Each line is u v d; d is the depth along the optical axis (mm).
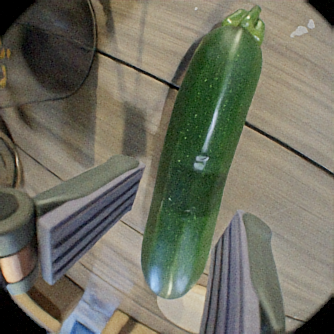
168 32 107
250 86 78
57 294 270
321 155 102
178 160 89
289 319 160
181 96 86
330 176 104
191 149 85
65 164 186
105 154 161
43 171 206
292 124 102
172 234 102
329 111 92
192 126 83
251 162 119
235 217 64
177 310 199
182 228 99
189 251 107
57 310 251
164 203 100
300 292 143
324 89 89
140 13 108
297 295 145
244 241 51
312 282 135
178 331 242
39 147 192
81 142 166
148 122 135
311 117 97
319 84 89
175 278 112
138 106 133
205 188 91
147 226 119
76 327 3025
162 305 206
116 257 216
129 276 223
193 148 84
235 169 124
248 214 63
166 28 106
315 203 113
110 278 244
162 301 202
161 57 114
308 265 131
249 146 116
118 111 140
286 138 106
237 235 56
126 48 120
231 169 125
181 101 86
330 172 111
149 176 153
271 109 103
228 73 73
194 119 81
